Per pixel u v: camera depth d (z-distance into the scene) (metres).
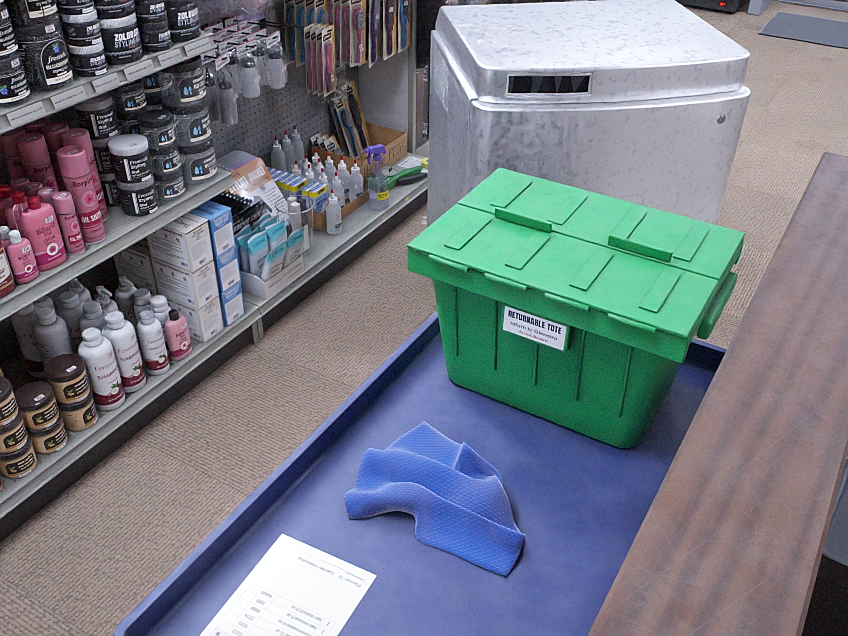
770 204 3.522
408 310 2.868
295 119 3.220
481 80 2.056
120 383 2.221
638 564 0.632
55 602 1.918
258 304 2.633
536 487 1.145
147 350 2.292
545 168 2.148
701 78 2.108
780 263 0.982
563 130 2.089
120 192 2.129
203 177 2.303
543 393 1.217
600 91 2.070
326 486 1.142
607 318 1.048
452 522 1.075
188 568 0.986
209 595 1.000
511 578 1.025
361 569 1.032
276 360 2.639
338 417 1.198
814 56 5.059
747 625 0.591
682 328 1.006
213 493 2.190
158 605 0.957
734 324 2.826
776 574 0.626
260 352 2.671
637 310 1.036
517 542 1.039
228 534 1.040
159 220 2.186
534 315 1.112
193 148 2.245
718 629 0.588
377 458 1.145
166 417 2.421
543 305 1.091
